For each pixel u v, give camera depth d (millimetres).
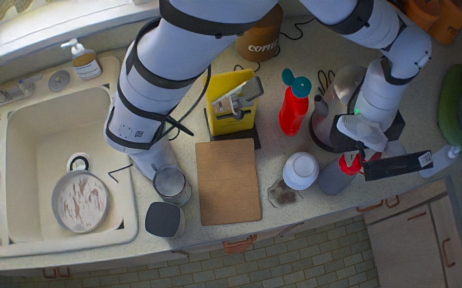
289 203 849
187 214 841
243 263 1662
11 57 889
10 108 935
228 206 844
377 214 1471
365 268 1637
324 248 1682
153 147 685
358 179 868
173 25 263
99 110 1069
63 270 1245
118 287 1612
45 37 838
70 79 964
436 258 997
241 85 666
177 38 280
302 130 916
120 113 479
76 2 880
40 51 906
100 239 805
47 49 911
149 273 1642
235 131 895
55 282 1606
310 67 984
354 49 1010
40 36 841
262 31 850
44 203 1024
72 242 800
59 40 902
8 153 901
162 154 724
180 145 903
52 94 948
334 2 317
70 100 979
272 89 958
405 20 406
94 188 1041
